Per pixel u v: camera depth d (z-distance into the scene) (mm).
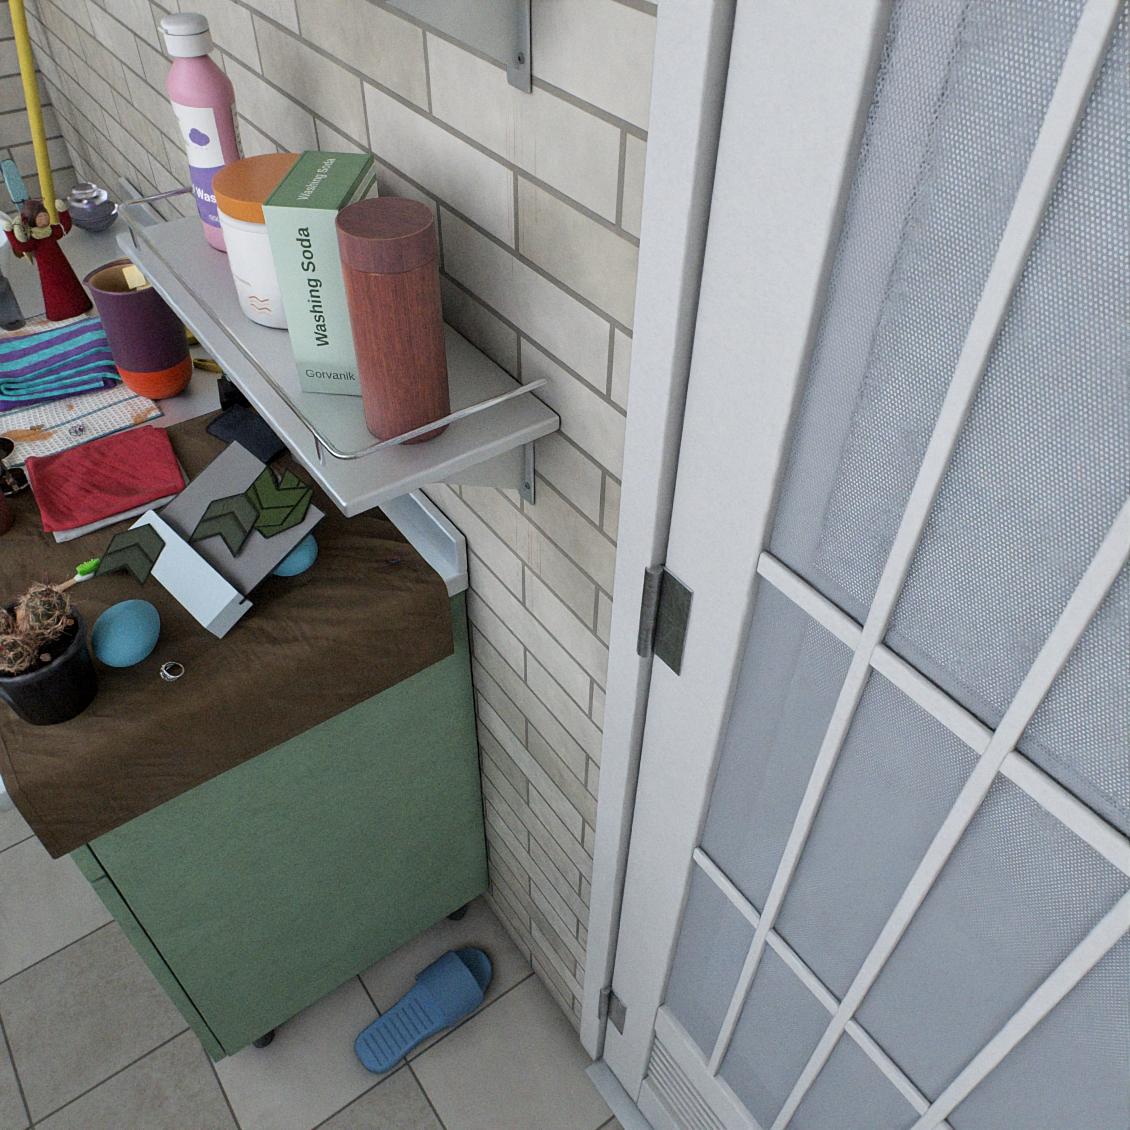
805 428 561
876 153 450
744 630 690
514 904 1527
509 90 633
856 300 491
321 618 1006
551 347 724
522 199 674
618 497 734
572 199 625
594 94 565
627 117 549
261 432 1213
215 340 824
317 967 1416
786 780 739
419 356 675
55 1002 1555
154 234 964
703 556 685
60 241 1608
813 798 699
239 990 1322
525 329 745
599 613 843
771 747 737
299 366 753
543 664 1002
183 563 1009
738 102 488
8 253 1453
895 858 662
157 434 1217
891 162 442
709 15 465
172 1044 1512
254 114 1037
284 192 676
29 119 1792
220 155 872
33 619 845
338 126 874
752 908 864
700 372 603
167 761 944
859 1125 878
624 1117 1447
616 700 880
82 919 1655
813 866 757
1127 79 348
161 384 1253
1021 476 454
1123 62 347
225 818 1084
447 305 841
